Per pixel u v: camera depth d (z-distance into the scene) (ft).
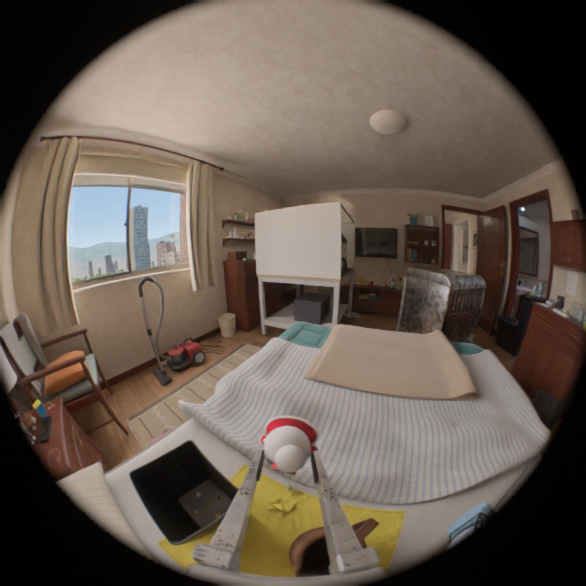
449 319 3.422
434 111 1.821
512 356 2.885
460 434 0.757
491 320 4.883
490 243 5.054
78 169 1.487
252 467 0.276
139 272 4.299
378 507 0.511
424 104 1.759
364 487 0.698
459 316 3.441
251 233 8.735
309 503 0.672
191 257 5.282
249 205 8.606
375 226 9.321
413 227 7.826
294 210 5.510
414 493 0.504
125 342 3.755
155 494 0.382
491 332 4.774
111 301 3.371
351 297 8.708
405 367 2.116
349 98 2.409
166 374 4.152
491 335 4.854
